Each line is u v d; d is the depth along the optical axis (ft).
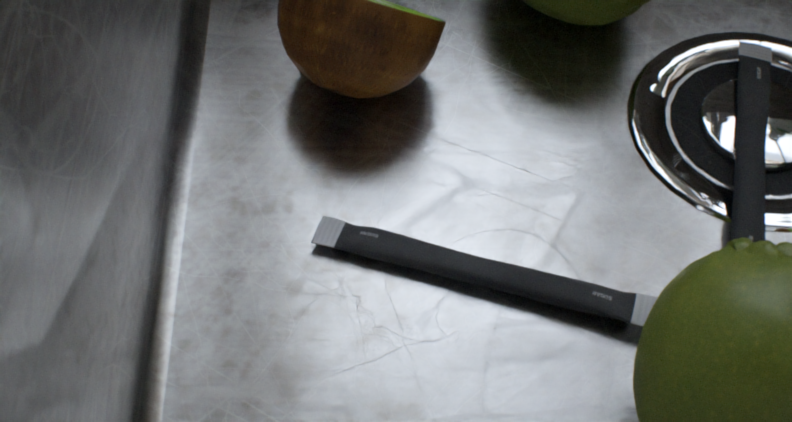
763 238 1.117
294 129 1.232
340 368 1.052
